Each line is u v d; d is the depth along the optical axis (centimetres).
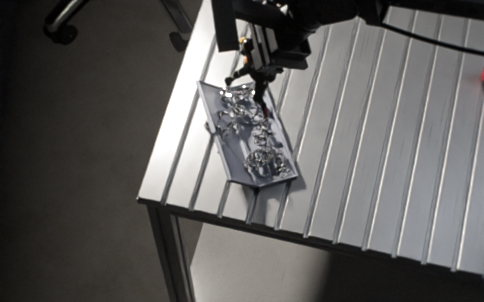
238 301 221.3
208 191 161.0
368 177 161.8
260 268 225.0
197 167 163.2
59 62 281.5
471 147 164.3
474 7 118.6
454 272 155.0
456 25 176.1
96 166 265.2
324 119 167.2
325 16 126.0
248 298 221.6
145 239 254.7
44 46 284.3
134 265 251.2
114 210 258.8
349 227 157.5
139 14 289.2
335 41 174.9
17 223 257.4
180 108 168.7
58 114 273.2
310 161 163.4
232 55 173.8
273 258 226.1
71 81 278.4
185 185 161.6
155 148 165.0
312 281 223.3
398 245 157.2
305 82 170.8
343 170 162.5
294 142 165.1
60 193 261.4
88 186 262.3
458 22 176.5
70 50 283.5
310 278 223.6
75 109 273.9
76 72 279.8
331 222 158.0
